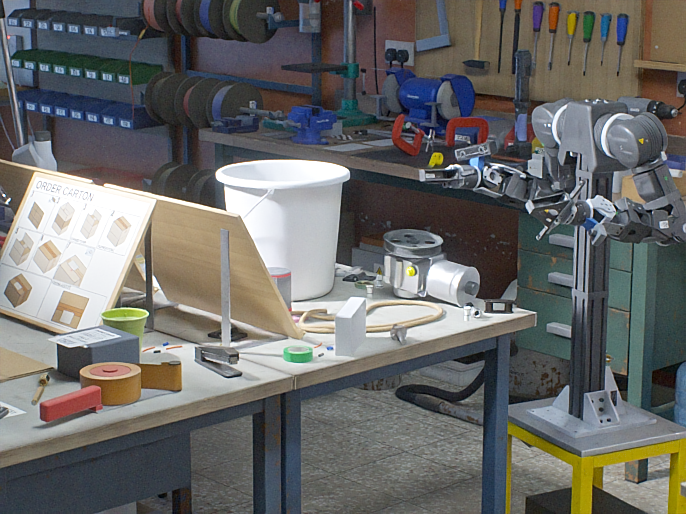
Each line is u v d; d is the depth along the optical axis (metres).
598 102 3.804
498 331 3.535
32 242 3.591
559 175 3.999
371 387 5.793
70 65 7.549
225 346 3.304
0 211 4.524
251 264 3.307
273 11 6.537
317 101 6.622
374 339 3.396
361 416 5.521
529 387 5.479
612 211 3.604
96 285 3.388
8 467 2.784
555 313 5.038
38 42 8.026
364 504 4.742
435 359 3.464
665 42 5.364
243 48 6.963
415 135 5.538
